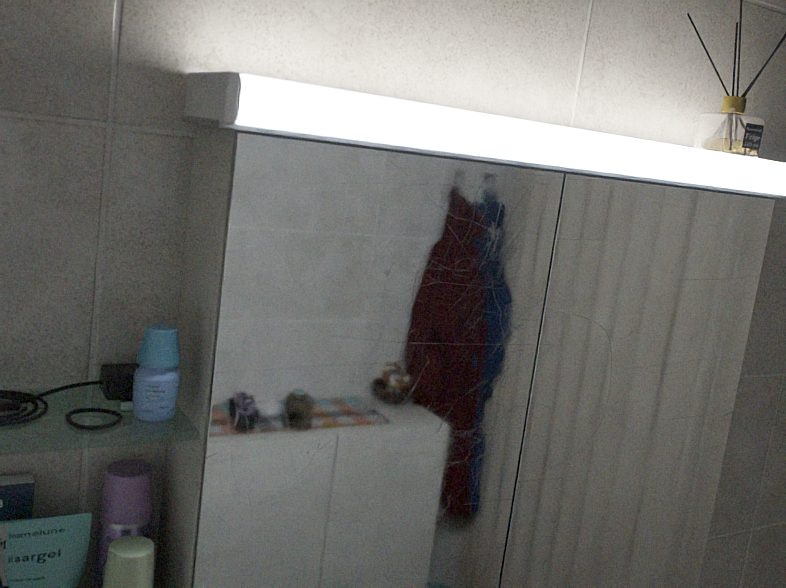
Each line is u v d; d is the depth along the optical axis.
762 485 1.502
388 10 0.931
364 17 0.918
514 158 0.877
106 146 0.806
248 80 0.711
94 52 0.783
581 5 1.071
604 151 0.939
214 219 0.781
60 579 0.799
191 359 0.828
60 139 0.782
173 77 0.824
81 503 0.863
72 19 0.767
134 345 0.858
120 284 0.838
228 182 0.750
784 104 1.321
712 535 1.453
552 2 1.046
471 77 1.006
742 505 1.482
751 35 1.248
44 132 0.774
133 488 0.824
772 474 1.512
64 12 0.763
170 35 0.815
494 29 1.009
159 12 0.805
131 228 0.833
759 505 1.510
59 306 0.812
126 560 0.767
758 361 1.421
